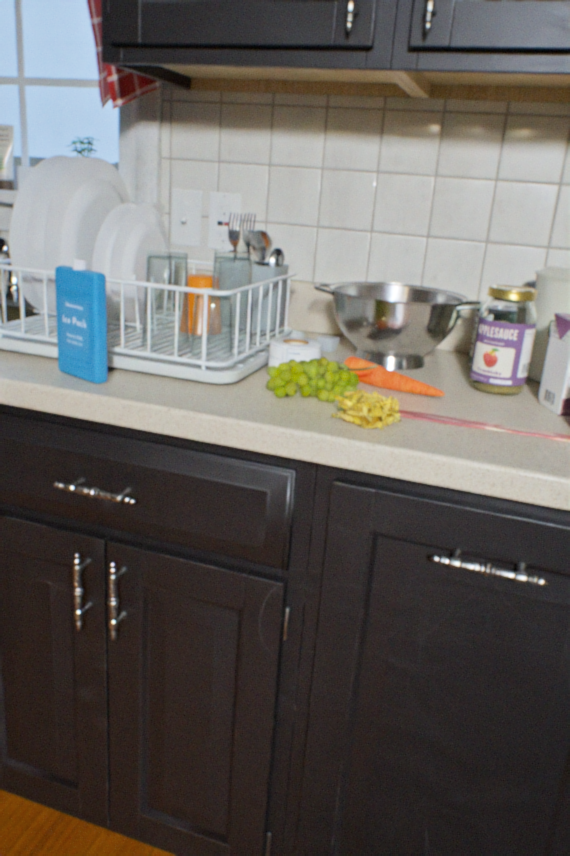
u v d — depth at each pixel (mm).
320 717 1006
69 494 1037
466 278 1362
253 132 1413
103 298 967
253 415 919
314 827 1069
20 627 1152
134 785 1170
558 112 1233
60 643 1138
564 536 819
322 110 1359
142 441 983
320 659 978
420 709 951
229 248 1493
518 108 1251
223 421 903
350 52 1034
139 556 1029
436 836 1003
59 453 1021
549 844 949
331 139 1368
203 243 1514
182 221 1497
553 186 1269
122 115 1541
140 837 1202
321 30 1020
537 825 949
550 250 1300
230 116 1418
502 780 942
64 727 1192
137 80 1315
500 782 943
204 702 1071
